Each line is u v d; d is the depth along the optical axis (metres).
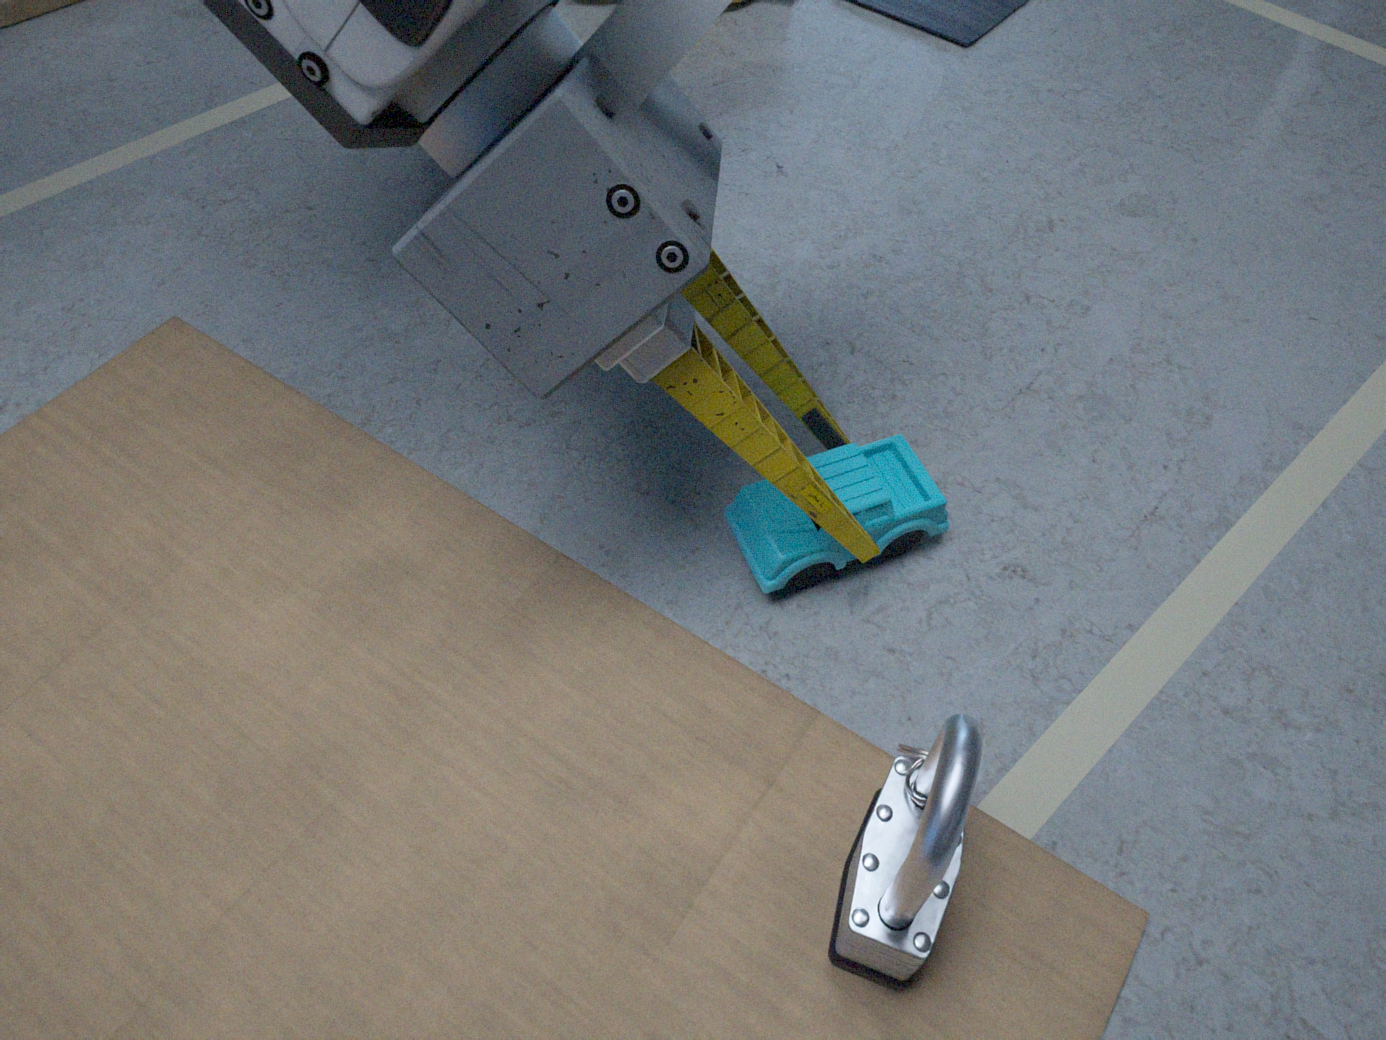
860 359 0.424
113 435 0.394
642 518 0.374
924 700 0.329
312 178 0.501
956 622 0.347
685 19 0.257
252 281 0.454
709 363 0.288
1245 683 0.333
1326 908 0.289
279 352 0.427
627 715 0.322
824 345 0.429
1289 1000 0.275
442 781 0.309
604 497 0.380
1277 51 0.571
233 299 0.447
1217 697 0.330
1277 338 0.431
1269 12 0.596
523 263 0.244
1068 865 0.293
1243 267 0.458
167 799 0.306
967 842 0.297
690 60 0.566
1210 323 0.436
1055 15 0.595
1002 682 0.333
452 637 0.339
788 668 0.336
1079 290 0.449
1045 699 0.329
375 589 0.351
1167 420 0.403
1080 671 0.335
